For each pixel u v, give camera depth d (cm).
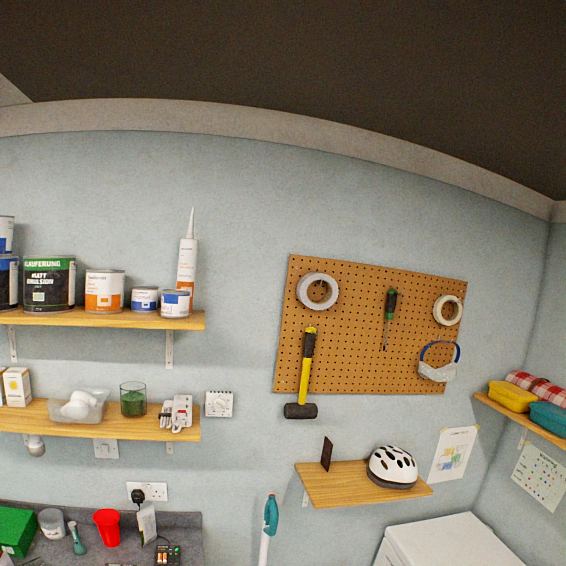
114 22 38.8
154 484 119.9
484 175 110.7
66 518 114.4
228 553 139.1
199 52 53.9
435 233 117.8
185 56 55.2
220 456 123.7
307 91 72.1
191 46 51.2
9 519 97.2
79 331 99.0
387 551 147.0
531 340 143.4
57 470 109.8
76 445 109.1
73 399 95.0
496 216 121.7
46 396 101.7
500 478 154.9
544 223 128.4
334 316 115.6
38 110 70.4
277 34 47.3
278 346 116.7
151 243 97.1
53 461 108.5
